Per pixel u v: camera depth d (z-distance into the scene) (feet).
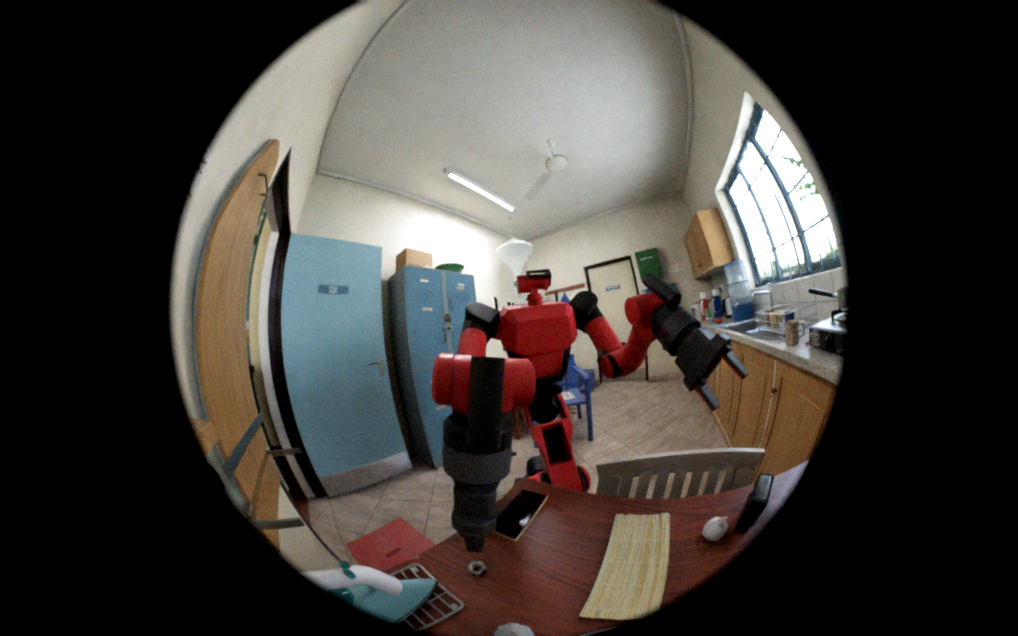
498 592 0.269
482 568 0.435
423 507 2.667
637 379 8.937
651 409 5.601
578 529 0.701
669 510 0.550
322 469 2.218
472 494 0.523
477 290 8.941
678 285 7.512
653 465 0.970
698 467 0.722
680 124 3.132
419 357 4.784
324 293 3.447
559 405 2.393
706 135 2.513
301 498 1.401
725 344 0.602
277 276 2.477
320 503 1.627
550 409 2.308
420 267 5.260
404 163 4.917
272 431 1.836
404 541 0.973
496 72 2.481
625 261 9.522
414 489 3.255
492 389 0.571
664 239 7.850
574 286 10.963
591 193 7.977
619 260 9.631
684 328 0.859
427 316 5.214
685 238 6.810
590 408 5.111
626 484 1.036
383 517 2.056
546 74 2.557
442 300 5.709
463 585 0.304
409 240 6.508
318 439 2.485
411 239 6.580
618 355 1.779
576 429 5.859
